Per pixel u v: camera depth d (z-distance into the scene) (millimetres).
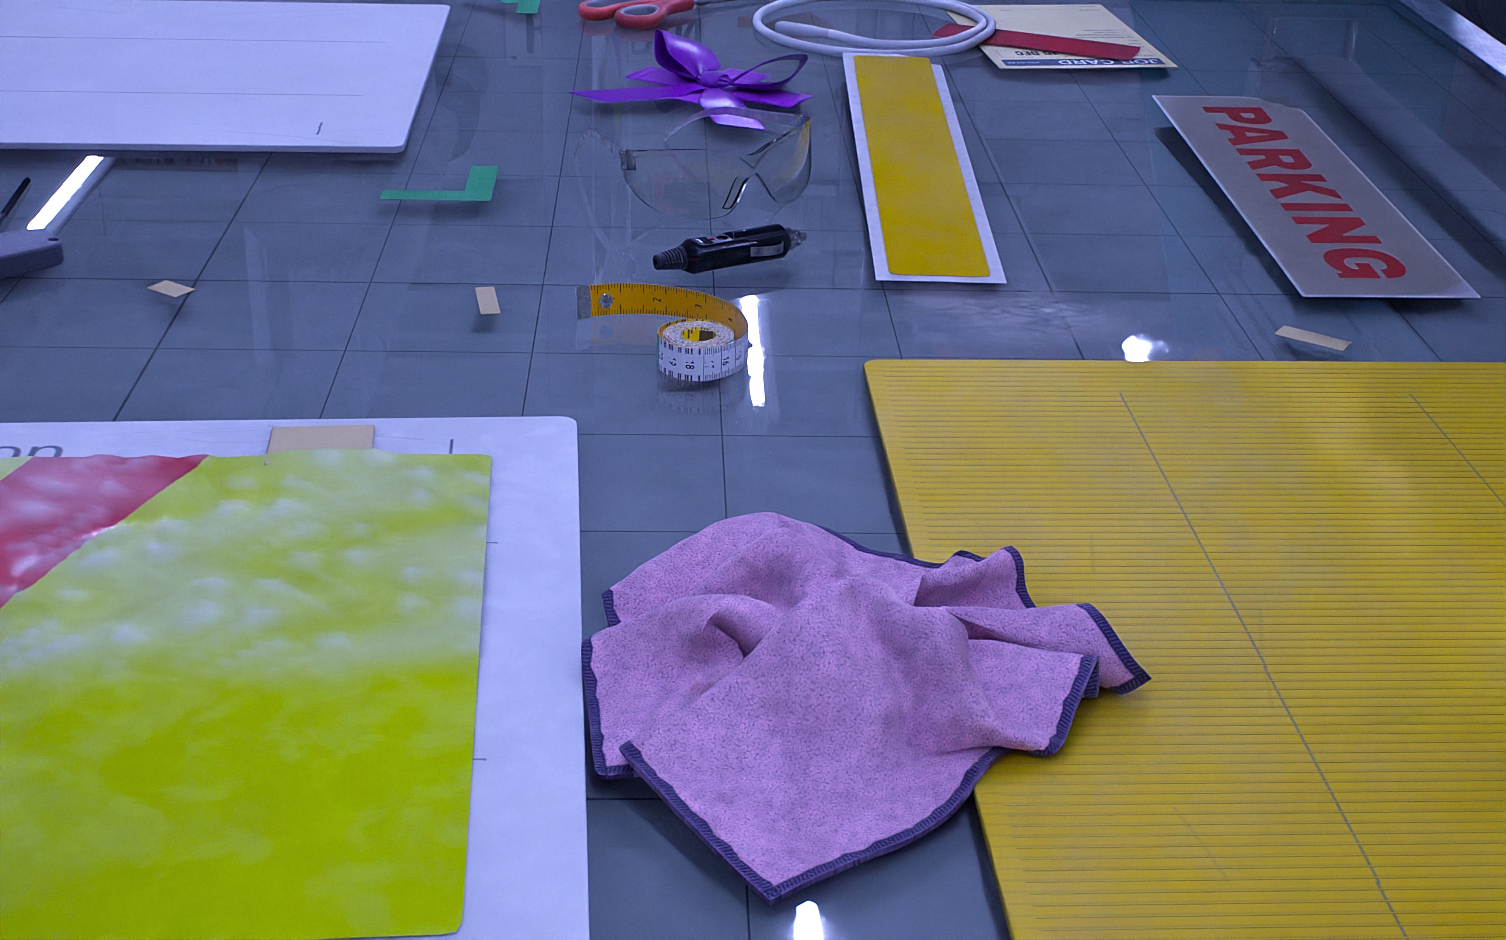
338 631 775
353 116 1389
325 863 647
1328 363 1044
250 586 803
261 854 650
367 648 763
